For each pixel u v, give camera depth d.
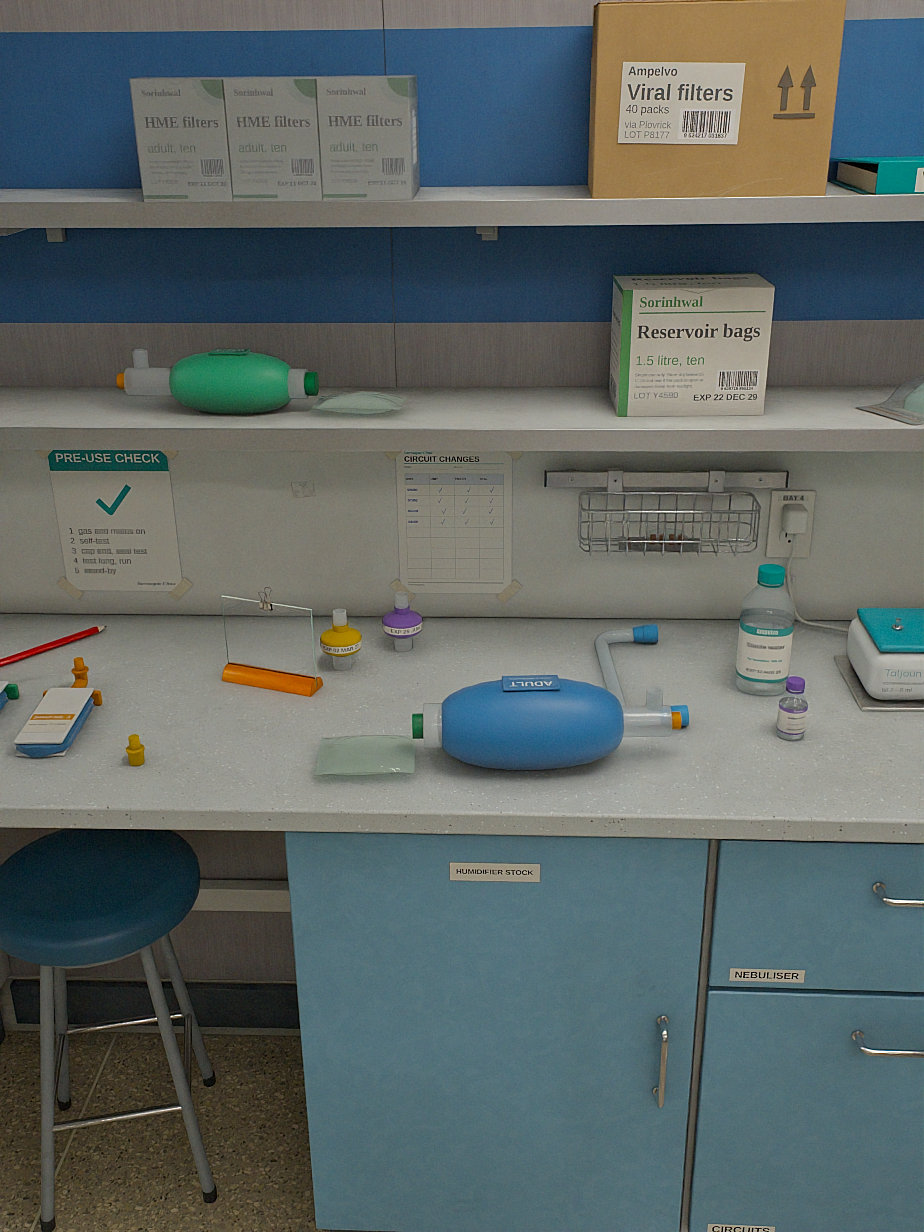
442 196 1.687
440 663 1.940
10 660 1.954
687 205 1.563
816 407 1.797
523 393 1.900
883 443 1.674
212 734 1.742
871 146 1.779
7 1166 2.172
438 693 1.847
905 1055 1.652
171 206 1.594
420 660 1.951
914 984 1.649
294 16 1.747
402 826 1.563
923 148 1.777
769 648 1.790
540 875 1.609
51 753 1.684
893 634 1.791
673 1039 1.708
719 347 1.722
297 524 2.050
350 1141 1.815
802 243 1.836
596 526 2.025
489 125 1.791
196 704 1.825
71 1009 2.467
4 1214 2.083
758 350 1.723
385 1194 1.854
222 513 2.048
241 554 2.077
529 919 1.638
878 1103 1.735
